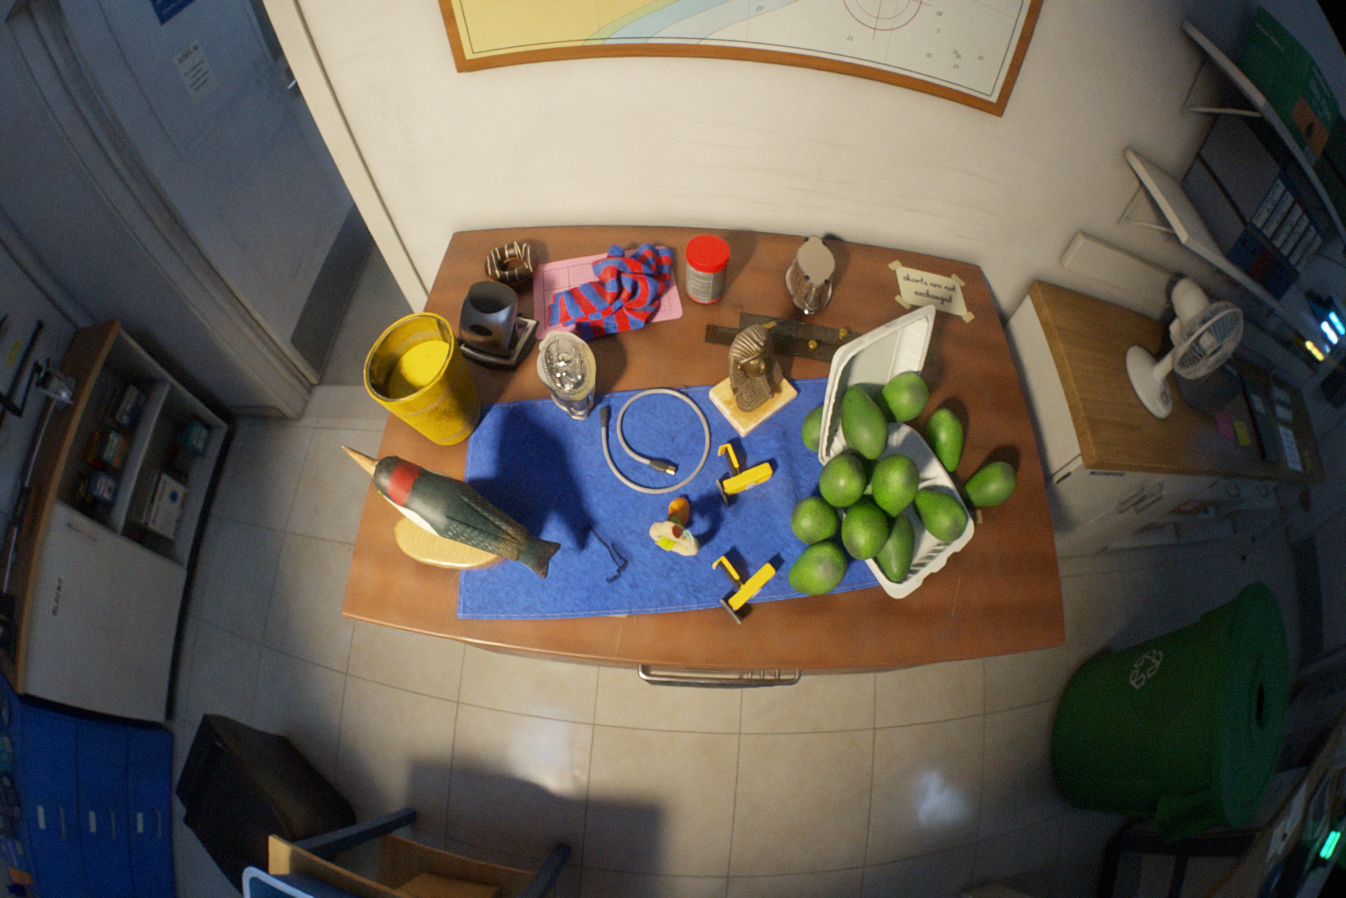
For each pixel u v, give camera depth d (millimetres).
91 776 804
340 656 1514
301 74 644
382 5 568
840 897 1106
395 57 662
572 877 1204
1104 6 335
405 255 1095
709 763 1341
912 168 778
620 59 685
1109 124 521
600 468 770
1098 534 1152
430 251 1101
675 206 958
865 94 672
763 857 1198
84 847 611
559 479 766
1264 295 396
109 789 873
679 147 833
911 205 854
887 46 567
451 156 866
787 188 882
